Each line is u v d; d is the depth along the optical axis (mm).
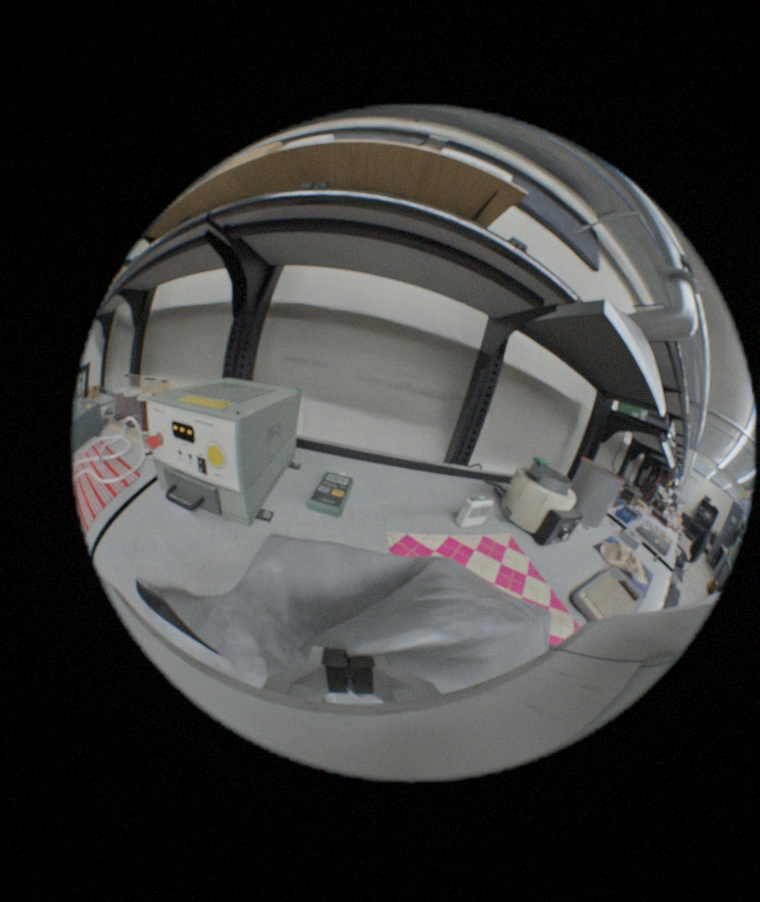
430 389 723
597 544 416
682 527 2370
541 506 413
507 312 452
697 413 1308
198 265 204
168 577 83
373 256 327
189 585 99
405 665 80
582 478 568
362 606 182
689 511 2314
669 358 452
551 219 433
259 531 241
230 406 204
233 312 349
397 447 775
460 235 205
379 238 231
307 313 543
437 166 209
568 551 381
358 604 182
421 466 633
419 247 246
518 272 256
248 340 419
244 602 119
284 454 388
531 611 122
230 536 203
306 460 495
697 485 2174
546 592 255
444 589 123
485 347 577
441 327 650
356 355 634
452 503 507
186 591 90
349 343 614
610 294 680
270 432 291
